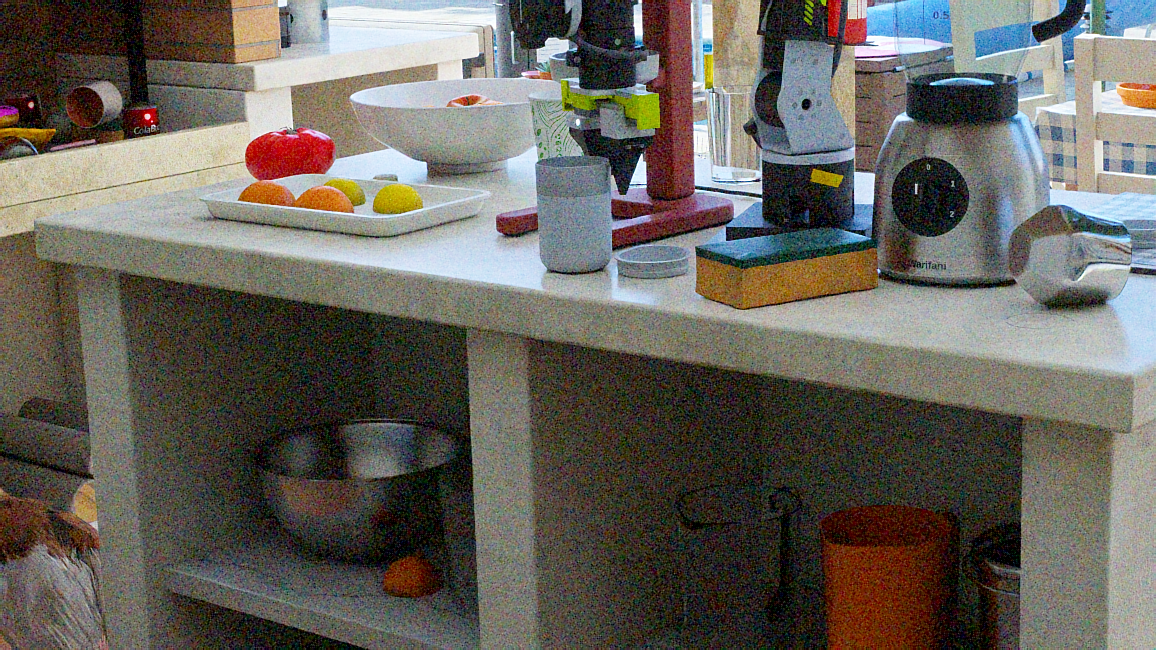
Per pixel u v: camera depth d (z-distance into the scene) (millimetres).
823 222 2181
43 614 3183
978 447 2269
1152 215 2291
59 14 4368
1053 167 4256
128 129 3991
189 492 2601
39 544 3168
